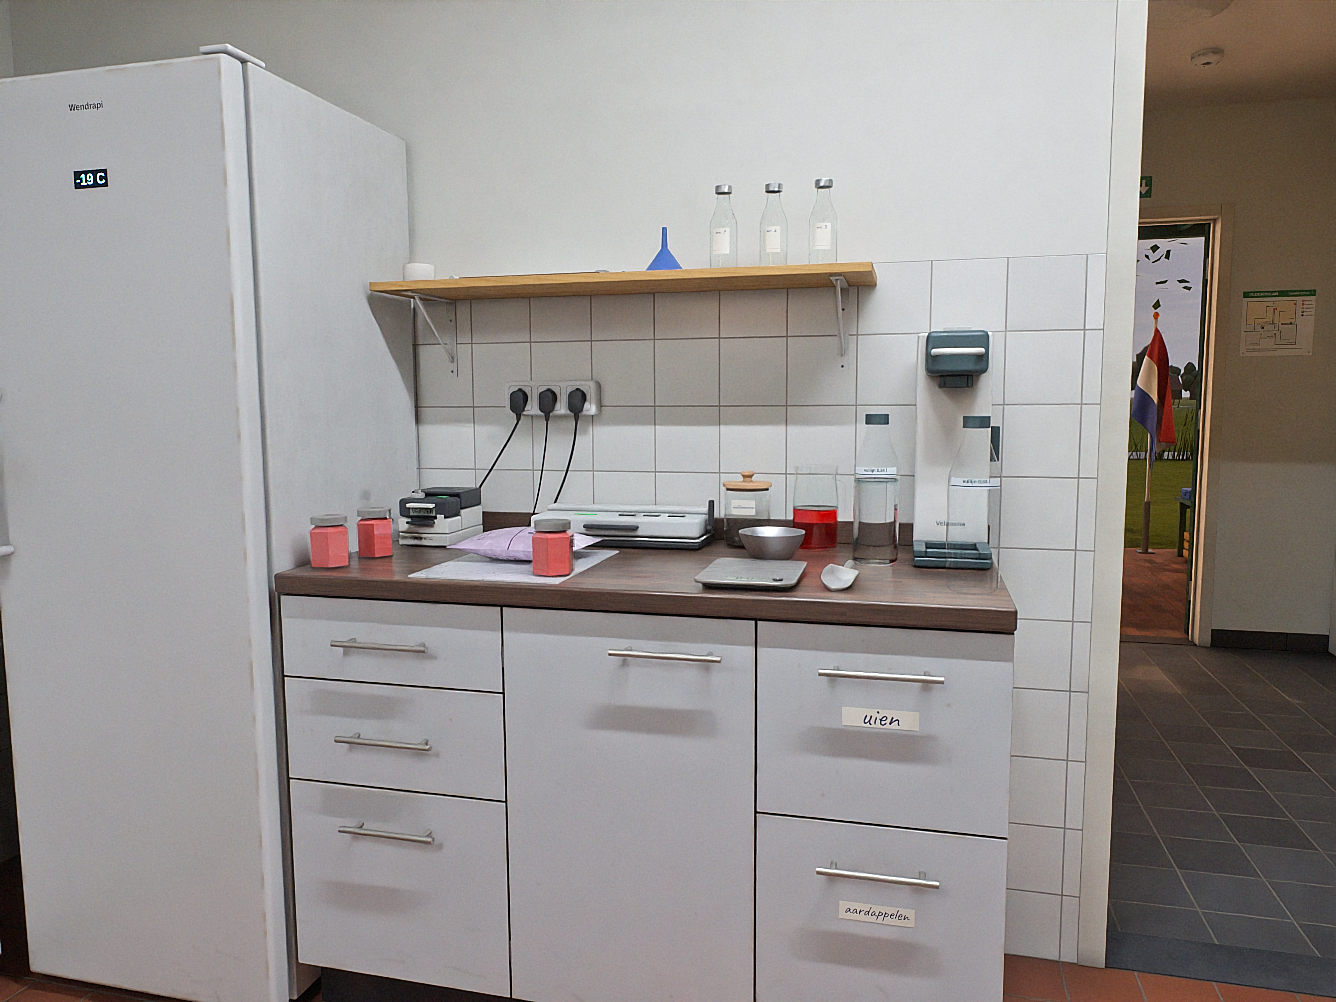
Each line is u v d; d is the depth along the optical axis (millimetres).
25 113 1743
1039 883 2045
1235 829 2669
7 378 1816
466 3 2168
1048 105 1884
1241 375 4460
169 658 1787
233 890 1805
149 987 1883
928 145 1948
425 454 2312
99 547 1802
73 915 1914
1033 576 1983
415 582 1678
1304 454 4428
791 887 1575
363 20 2236
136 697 1817
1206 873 2424
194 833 1815
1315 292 4347
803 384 2063
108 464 1777
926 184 1957
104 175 1712
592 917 1675
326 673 1762
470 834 1720
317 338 1896
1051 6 1865
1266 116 4327
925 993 1536
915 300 1986
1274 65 3849
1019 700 2016
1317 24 3426
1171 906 2268
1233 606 4570
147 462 1754
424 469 2317
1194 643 4659
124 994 1955
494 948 1732
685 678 1585
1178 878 2400
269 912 1794
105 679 1831
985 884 1493
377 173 2092
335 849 1798
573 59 2118
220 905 1817
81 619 1831
